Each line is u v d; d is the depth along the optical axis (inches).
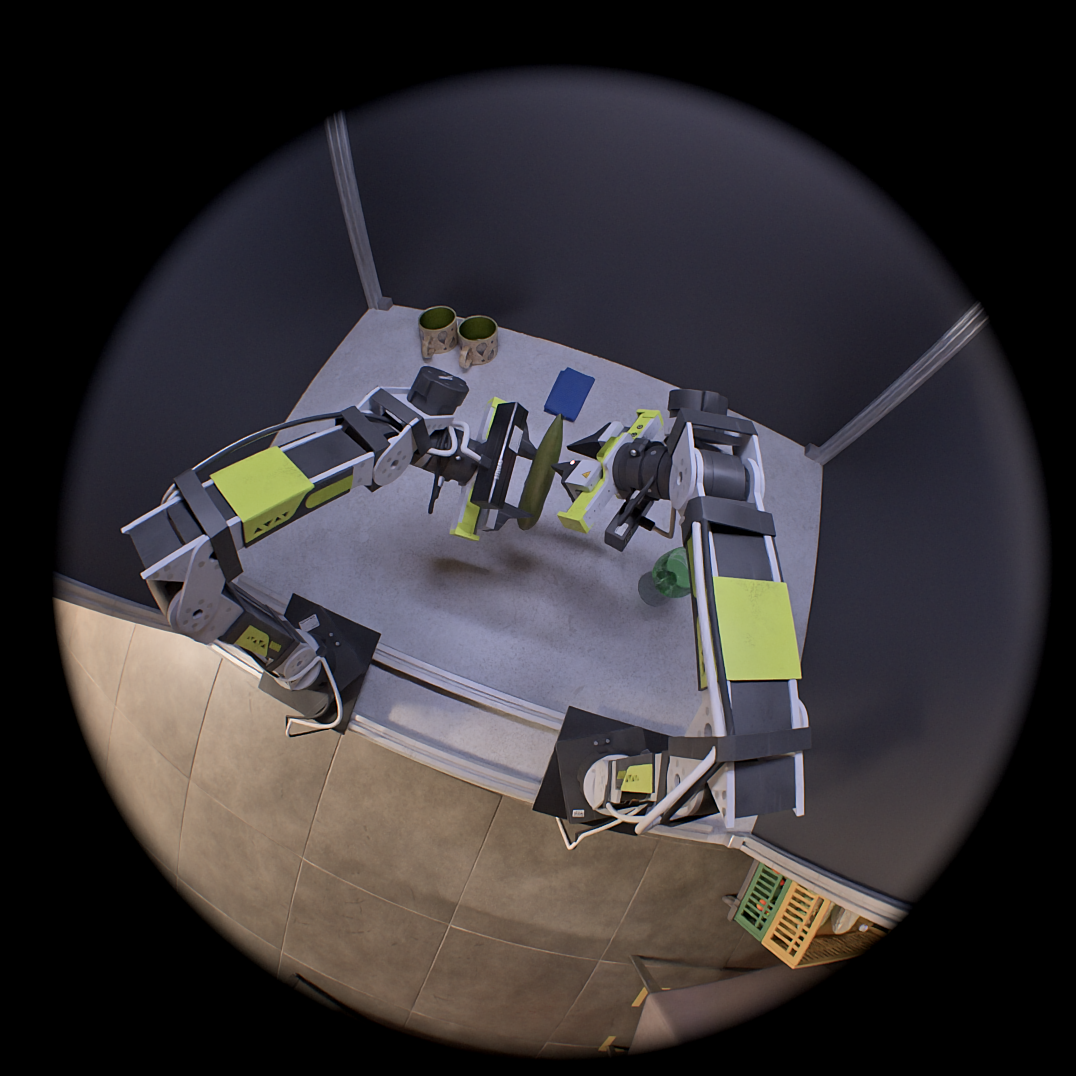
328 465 14.04
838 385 27.62
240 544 11.52
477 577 29.56
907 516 22.10
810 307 22.63
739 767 9.07
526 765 26.44
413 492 30.77
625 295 28.48
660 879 50.23
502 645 28.48
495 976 43.04
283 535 28.81
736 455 15.10
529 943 45.59
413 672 26.22
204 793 45.44
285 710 51.68
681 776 11.16
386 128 16.88
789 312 23.91
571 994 42.76
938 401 19.76
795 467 35.20
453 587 29.19
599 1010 41.76
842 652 25.40
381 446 15.35
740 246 20.80
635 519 19.84
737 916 43.36
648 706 28.28
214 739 48.45
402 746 24.83
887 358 22.69
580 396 33.98
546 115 15.43
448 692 27.25
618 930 47.24
